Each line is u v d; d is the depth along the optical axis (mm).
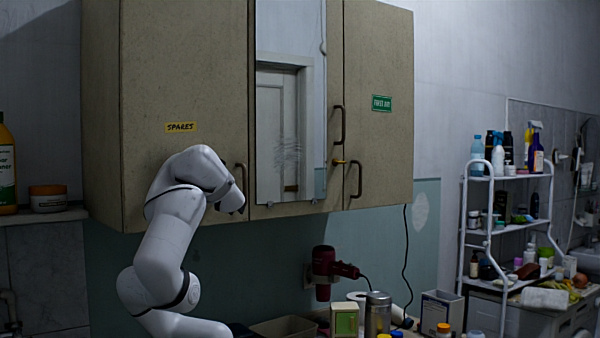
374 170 1359
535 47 2625
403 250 2051
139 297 867
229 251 1552
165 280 792
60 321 1250
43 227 1205
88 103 1159
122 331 1365
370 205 1363
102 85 1044
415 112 2018
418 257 2117
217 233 1520
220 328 999
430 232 2151
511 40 2453
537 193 2480
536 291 1946
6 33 1109
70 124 1231
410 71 1414
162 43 968
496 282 2119
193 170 899
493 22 2335
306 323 1563
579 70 3042
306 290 1755
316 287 1677
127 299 885
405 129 1421
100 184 1100
